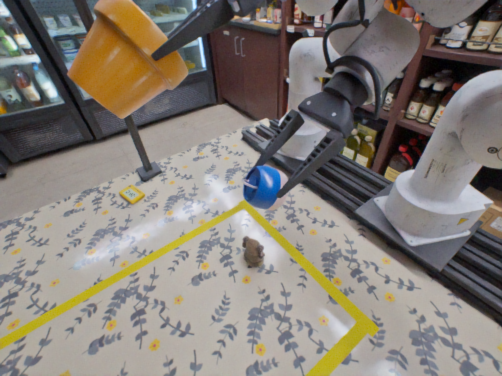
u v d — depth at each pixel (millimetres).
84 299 451
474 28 1020
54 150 2316
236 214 591
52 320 427
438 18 300
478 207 431
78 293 460
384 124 1616
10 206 1766
